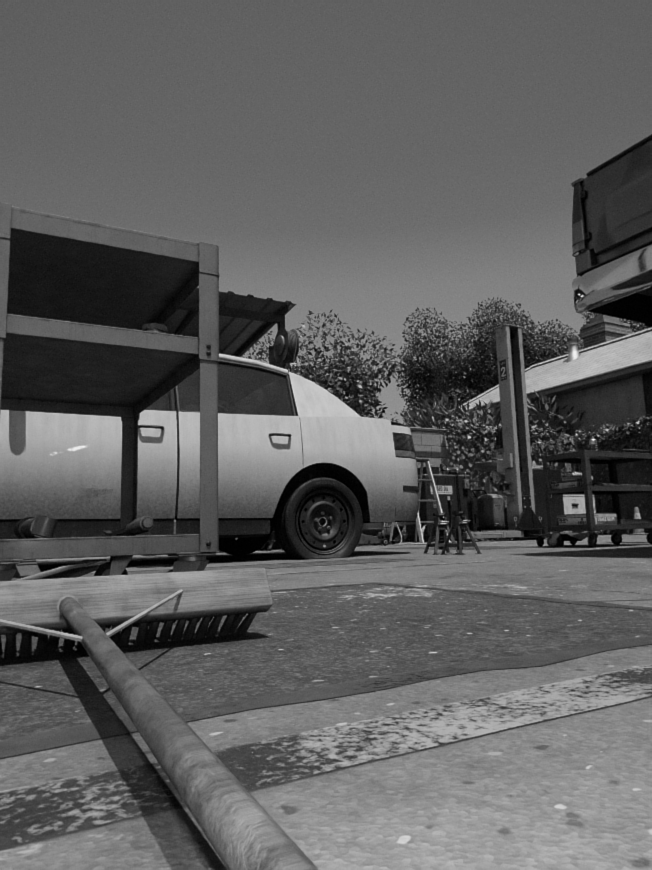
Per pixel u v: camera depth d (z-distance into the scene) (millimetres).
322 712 596
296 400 4559
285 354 7061
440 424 15200
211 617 1076
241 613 1028
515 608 1329
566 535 5534
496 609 1321
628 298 3945
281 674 764
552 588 1741
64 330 1267
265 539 5804
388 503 4680
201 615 994
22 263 1488
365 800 397
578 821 360
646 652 830
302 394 4616
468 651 873
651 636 943
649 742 487
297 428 4416
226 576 1032
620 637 947
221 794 278
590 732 515
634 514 10752
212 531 1350
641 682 673
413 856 327
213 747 505
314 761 468
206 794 284
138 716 406
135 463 2060
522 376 9474
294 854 228
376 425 4752
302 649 926
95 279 1591
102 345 1425
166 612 958
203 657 887
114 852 340
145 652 940
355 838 348
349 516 4533
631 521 5231
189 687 711
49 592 910
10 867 328
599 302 3515
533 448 11901
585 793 397
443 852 330
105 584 948
